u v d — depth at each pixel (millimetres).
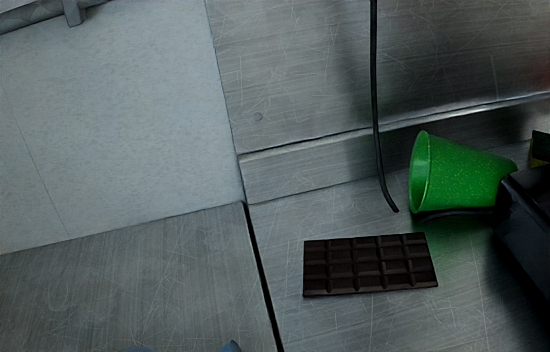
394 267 391
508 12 445
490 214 419
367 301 372
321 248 428
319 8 411
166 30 399
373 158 504
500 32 458
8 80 388
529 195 338
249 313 379
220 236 469
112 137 446
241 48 419
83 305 408
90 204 483
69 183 464
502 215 377
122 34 392
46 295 424
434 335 331
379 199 483
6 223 473
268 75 440
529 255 340
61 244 493
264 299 391
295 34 422
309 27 420
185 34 405
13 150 427
